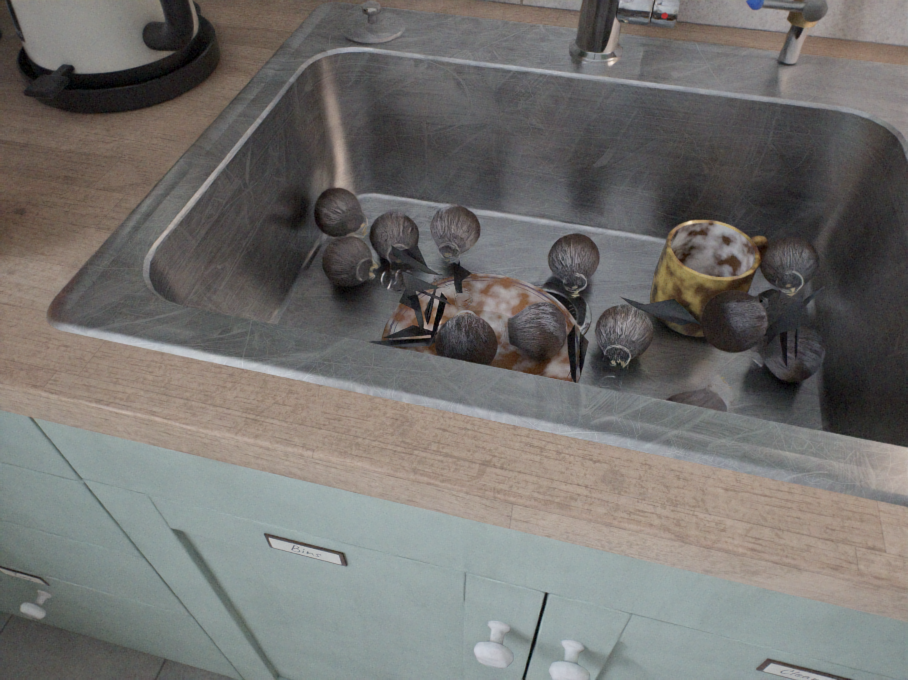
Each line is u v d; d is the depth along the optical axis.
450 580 0.542
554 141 0.710
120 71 0.600
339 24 0.728
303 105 0.679
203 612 0.800
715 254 0.676
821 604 0.422
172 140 0.585
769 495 0.363
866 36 0.703
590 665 0.606
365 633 0.730
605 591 0.486
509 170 0.747
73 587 0.867
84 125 0.601
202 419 0.394
